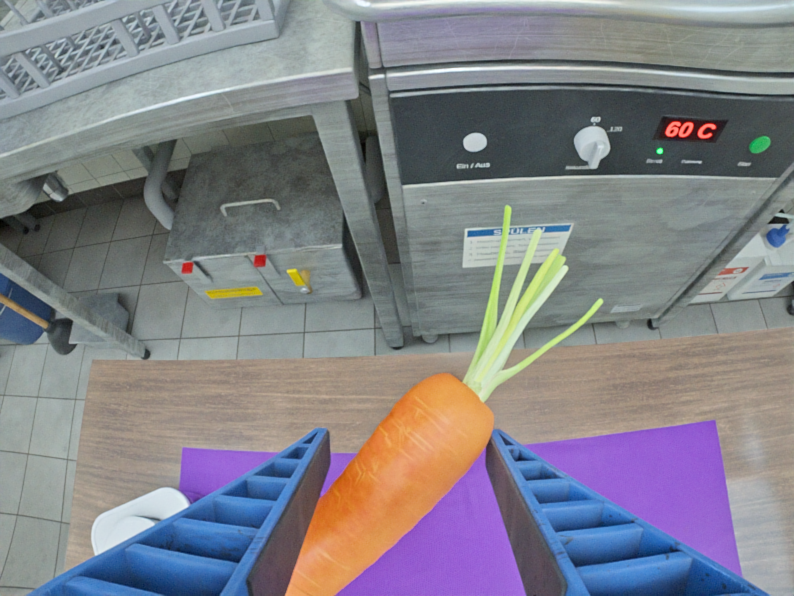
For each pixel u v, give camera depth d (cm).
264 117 49.7
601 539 8.3
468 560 38.2
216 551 8.6
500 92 44.0
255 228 105.7
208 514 9.8
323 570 12.7
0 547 105.8
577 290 88.3
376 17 31.0
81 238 154.2
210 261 105.6
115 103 42.9
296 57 41.3
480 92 44.1
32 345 136.0
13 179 53.2
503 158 53.3
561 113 46.3
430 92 44.3
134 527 34.3
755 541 34.6
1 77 41.7
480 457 42.3
